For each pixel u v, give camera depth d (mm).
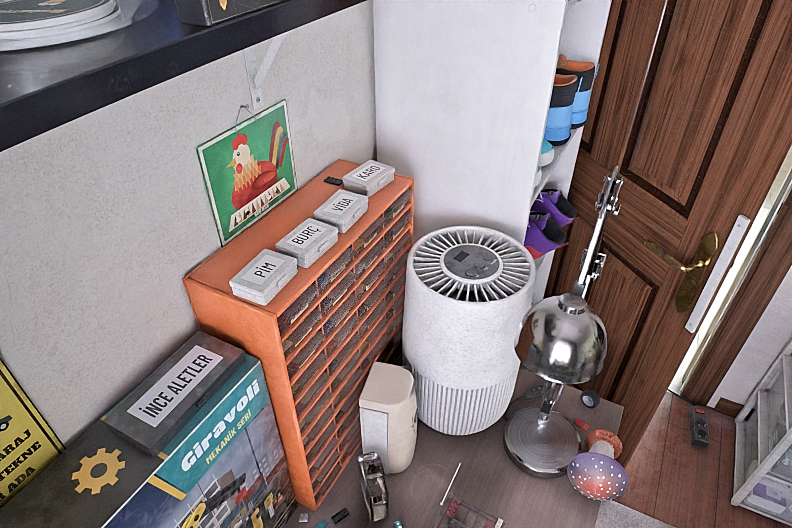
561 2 776
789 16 866
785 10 869
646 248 1324
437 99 970
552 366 658
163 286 697
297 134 861
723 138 1047
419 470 1051
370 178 877
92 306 605
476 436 1112
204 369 682
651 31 1144
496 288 887
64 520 543
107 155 564
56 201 527
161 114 611
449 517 830
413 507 990
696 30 1042
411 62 952
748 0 926
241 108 727
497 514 978
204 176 698
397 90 1000
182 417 628
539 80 859
